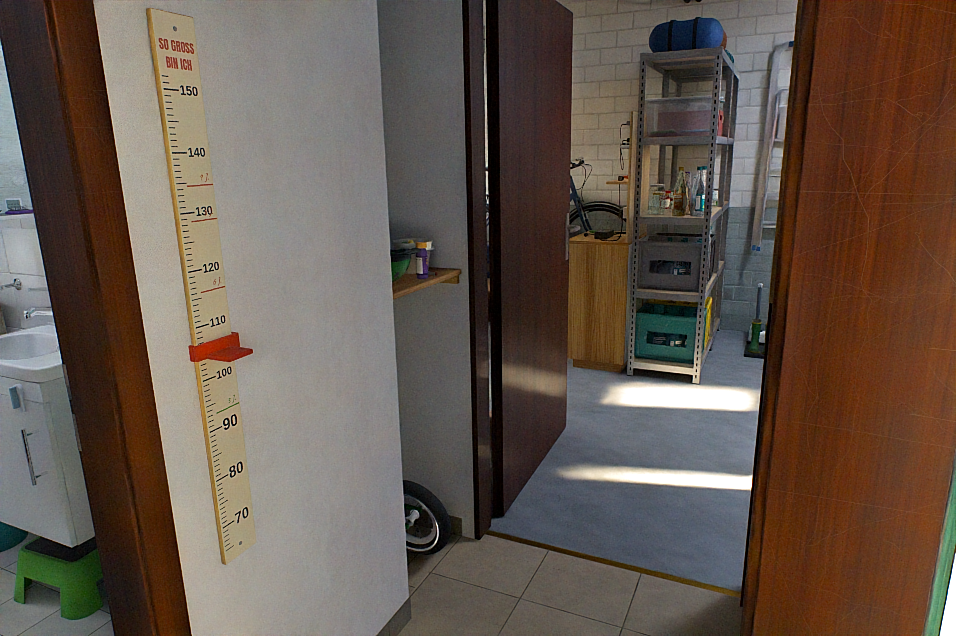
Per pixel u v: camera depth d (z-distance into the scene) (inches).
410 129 82.85
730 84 164.12
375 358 66.33
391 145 84.57
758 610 18.81
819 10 14.78
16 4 35.15
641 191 163.84
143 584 43.28
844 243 15.67
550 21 100.77
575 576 85.32
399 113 82.96
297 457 56.48
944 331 15.21
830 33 14.79
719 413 137.32
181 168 42.41
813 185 15.66
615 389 152.45
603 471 113.31
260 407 51.77
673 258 153.22
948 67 14.03
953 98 14.12
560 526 96.84
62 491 71.84
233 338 47.39
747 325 198.19
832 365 16.42
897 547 16.78
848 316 16.00
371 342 65.40
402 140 83.70
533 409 109.28
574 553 90.07
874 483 16.66
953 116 14.19
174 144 41.77
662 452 120.02
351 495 64.61
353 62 58.66
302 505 57.74
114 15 37.88
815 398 16.78
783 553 18.10
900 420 16.06
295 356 55.09
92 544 82.98
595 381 158.06
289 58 51.21
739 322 198.99
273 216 51.17
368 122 61.56
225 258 47.12
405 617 76.67
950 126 14.26
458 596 81.90
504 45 84.11
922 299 15.25
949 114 14.21
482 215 84.50
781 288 16.65
